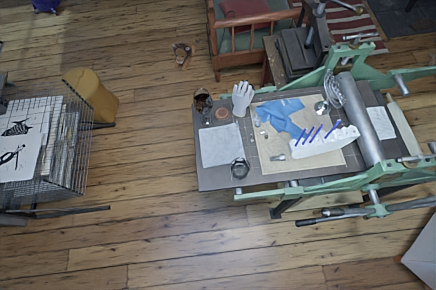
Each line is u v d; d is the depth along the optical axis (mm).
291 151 980
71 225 1883
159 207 1889
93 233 1846
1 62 2653
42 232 1877
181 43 2325
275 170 1063
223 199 1878
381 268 1619
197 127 1178
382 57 2311
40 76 2528
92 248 1803
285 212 1655
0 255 1831
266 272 1658
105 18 2818
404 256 1498
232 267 1686
